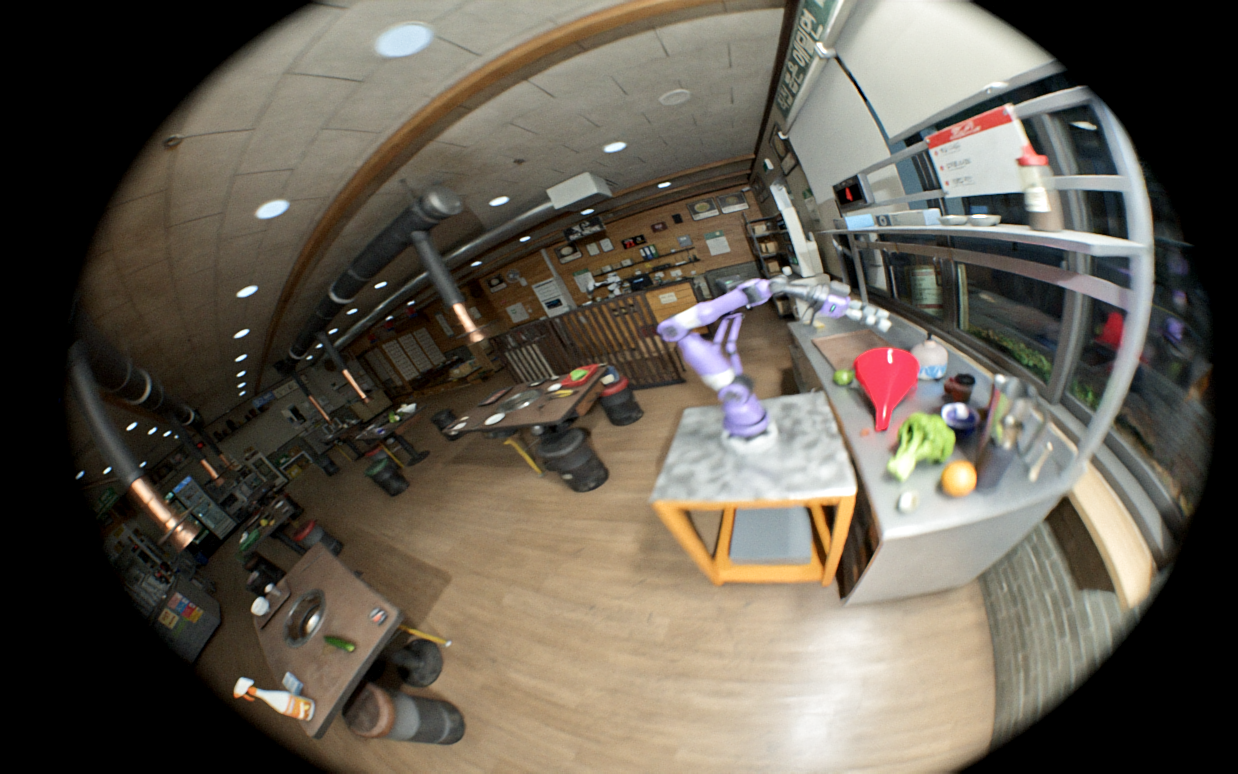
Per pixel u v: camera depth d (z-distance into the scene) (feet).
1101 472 0.664
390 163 3.170
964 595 1.796
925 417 1.603
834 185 3.367
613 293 18.315
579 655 2.849
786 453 2.393
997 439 1.064
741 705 1.665
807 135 3.820
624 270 19.817
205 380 5.394
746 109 4.718
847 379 2.911
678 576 3.936
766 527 3.575
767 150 7.184
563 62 2.115
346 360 23.633
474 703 1.921
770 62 2.504
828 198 4.814
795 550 3.074
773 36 1.662
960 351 2.855
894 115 1.496
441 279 5.570
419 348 26.411
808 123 3.427
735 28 1.534
